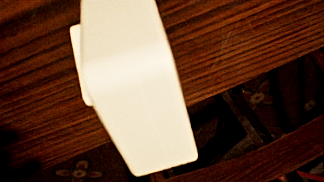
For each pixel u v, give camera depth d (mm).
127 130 120
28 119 204
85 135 225
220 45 194
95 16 124
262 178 484
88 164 1511
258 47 201
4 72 176
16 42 165
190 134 130
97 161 1508
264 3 180
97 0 132
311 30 200
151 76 105
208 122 1470
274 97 1444
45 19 160
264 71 217
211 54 197
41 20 160
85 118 213
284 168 478
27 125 207
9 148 219
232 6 177
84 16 125
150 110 115
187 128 126
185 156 139
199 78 209
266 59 209
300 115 1582
